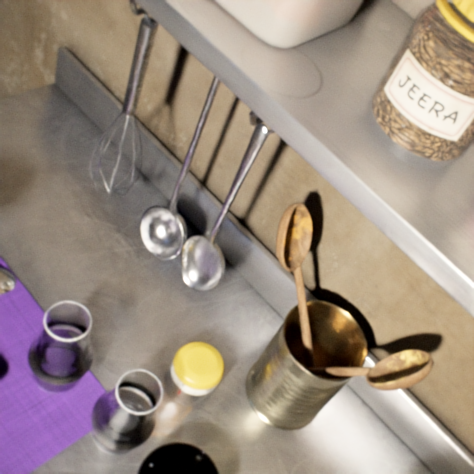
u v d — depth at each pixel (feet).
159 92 3.049
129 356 2.678
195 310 2.924
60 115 3.365
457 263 1.419
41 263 2.800
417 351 2.290
